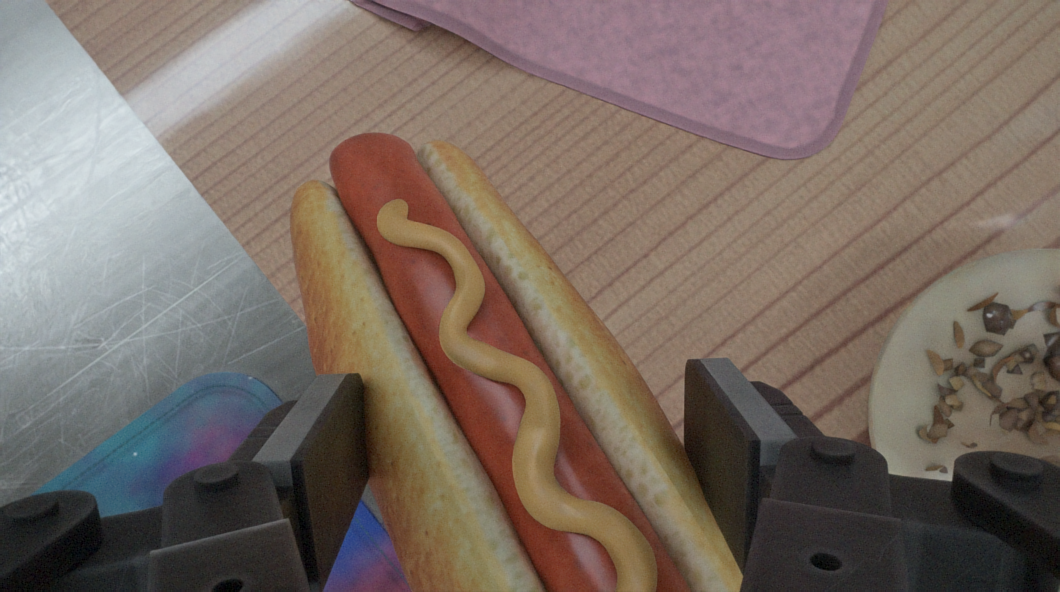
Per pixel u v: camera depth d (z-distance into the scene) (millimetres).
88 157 273
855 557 60
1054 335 225
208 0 277
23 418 262
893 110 268
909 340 224
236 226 266
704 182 265
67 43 279
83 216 270
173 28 276
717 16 272
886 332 258
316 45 274
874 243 262
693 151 267
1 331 266
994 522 77
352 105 271
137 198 271
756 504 97
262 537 66
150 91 273
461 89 271
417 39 274
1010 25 271
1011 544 75
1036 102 267
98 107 275
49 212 271
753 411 104
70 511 81
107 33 276
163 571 61
